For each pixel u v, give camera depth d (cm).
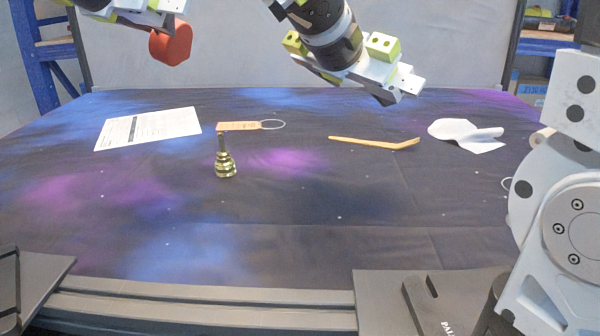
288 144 63.8
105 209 45.2
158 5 30.9
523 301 14.5
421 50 95.0
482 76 97.0
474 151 59.4
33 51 115.3
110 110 85.5
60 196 48.2
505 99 89.3
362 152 60.2
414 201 46.0
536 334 13.9
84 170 55.6
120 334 26.5
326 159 57.9
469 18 89.4
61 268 28.8
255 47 96.6
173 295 27.2
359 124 72.7
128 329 26.6
